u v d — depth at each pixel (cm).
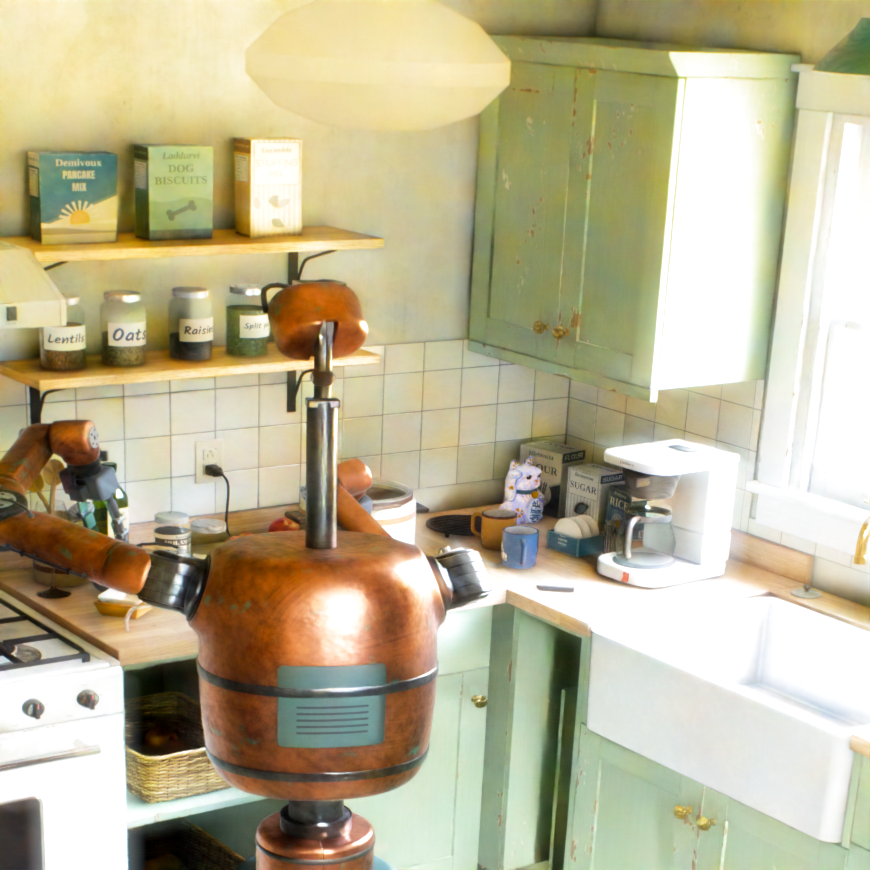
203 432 463.4
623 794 436.5
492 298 485.4
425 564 349.8
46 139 417.0
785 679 455.4
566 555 478.5
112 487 398.4
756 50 445.2
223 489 472.0
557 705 468.7
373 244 444.5
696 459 449.0
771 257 451.5
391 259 475.9
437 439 502.4
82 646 405.0
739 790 401.0
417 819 463.7
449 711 457.1
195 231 427.8
